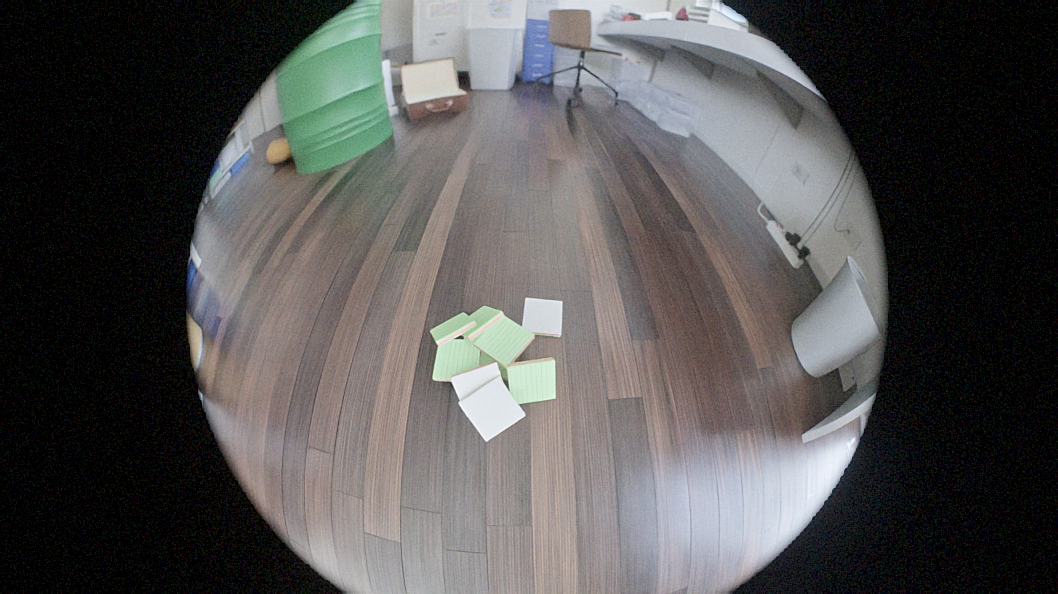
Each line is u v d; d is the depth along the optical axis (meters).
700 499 0.332
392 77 2.013
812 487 0.283
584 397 0.441
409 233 0.639
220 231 0.623
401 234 0.635
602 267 0.624
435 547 0.270
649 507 0.330
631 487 0.352
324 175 0.830
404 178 0.802
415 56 1.584
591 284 0.590
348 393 0.393
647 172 0.980
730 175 1.188
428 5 1.131
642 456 0.384
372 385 0.411
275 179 0.855
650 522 0.314
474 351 0.439
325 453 0.321
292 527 0.198
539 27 1.504
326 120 0.699
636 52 1.904
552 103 1.515
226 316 0.413
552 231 0.684
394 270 0.564
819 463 0.321
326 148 0.795
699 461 0.375
